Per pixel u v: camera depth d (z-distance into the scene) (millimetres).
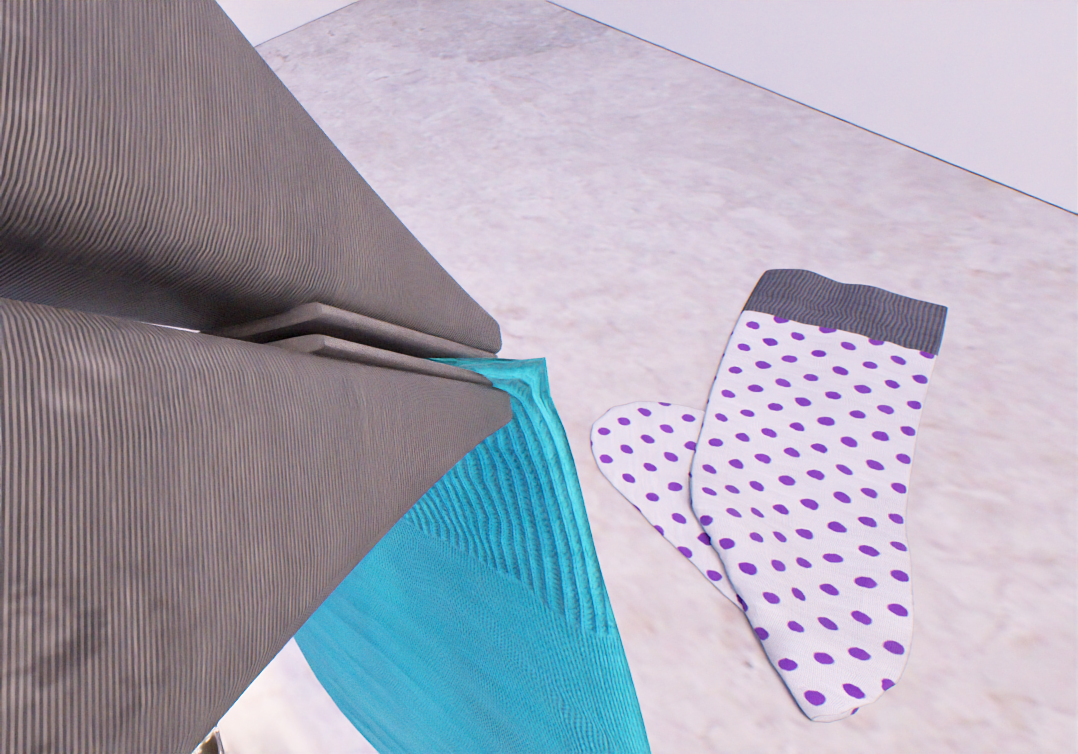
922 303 386
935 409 354
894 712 291
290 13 775
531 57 627
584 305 456
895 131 453
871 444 352
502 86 615
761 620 316
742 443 370
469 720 113
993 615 300
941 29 414
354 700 191
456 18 702
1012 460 331
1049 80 381
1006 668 288
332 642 179
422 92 646
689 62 560
